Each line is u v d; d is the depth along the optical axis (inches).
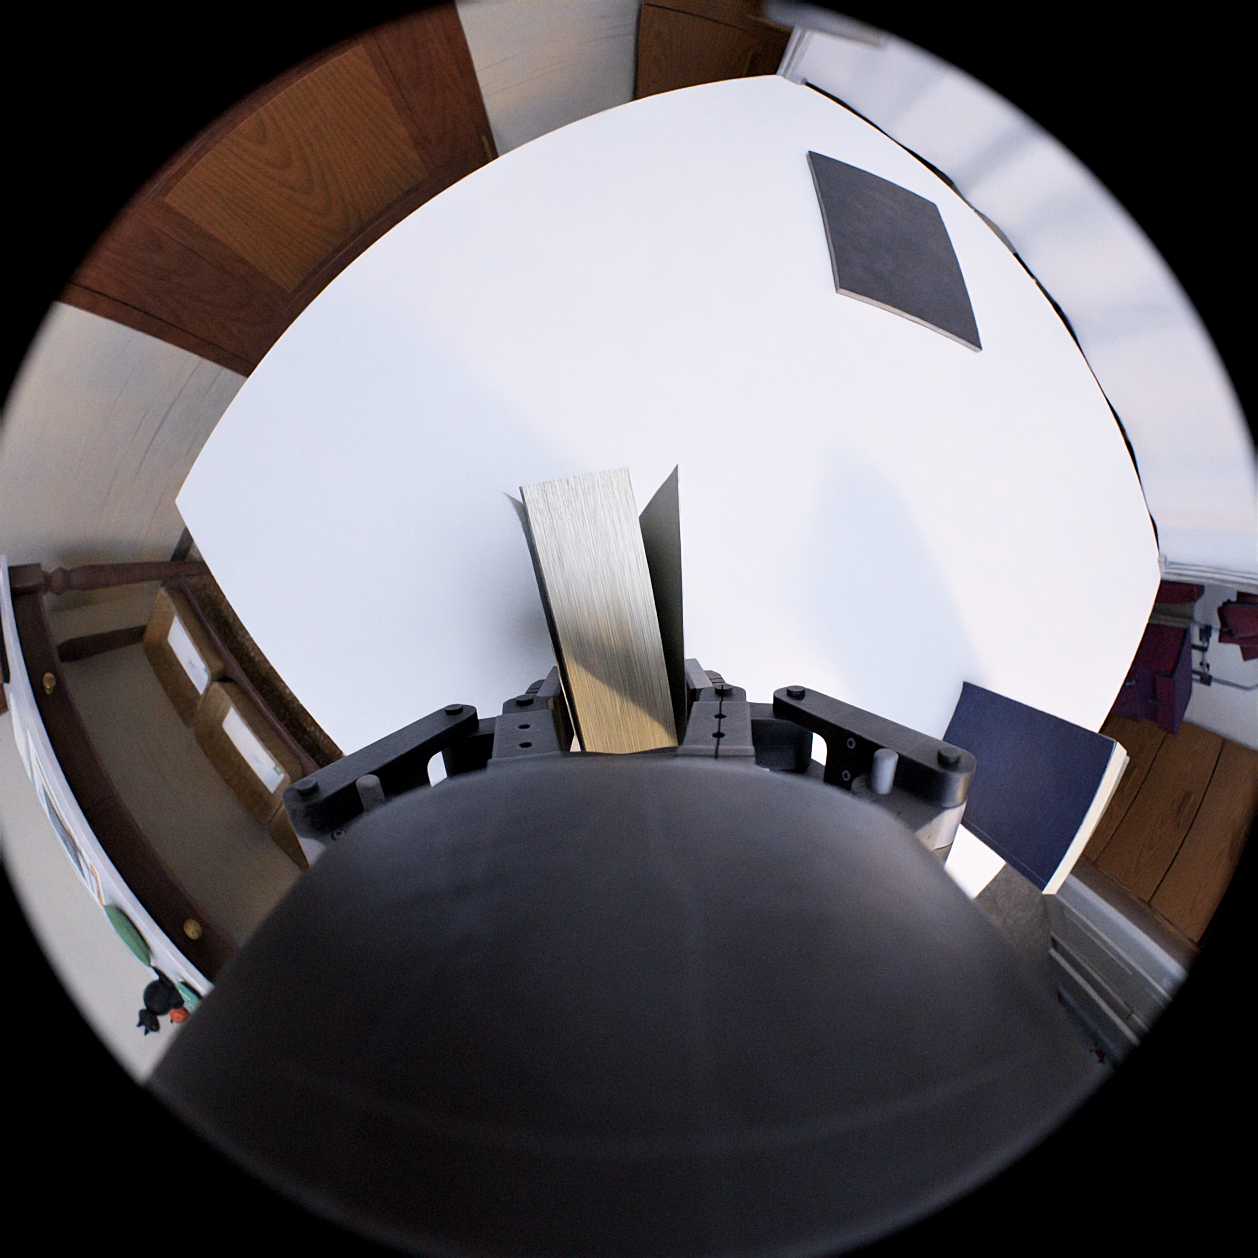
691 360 11.03
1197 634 19.64
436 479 11.37
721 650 12.27
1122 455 11.30
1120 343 7.39
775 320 10.81
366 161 16.54
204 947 12.60
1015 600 12.30
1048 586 12.25
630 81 20.09
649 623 5.04
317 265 24.29
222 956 13.30
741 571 11.96
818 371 11.09
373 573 11.70
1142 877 20.16
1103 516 11.82
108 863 9.21
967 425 11.32
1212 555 7.12
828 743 3.59
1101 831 32.13
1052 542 11.99
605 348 10.92
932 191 9.26
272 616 11.77
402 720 12.37
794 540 11.86
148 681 28.57
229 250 14.49
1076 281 7.52
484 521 11.59
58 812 8.02
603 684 5.13
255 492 11.12
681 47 11.78
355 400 10.86
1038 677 12.81
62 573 13.54
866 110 7.69
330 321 10.29
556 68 15.06
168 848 20.71
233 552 11.38
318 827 2.54
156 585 34.24
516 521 11.62
